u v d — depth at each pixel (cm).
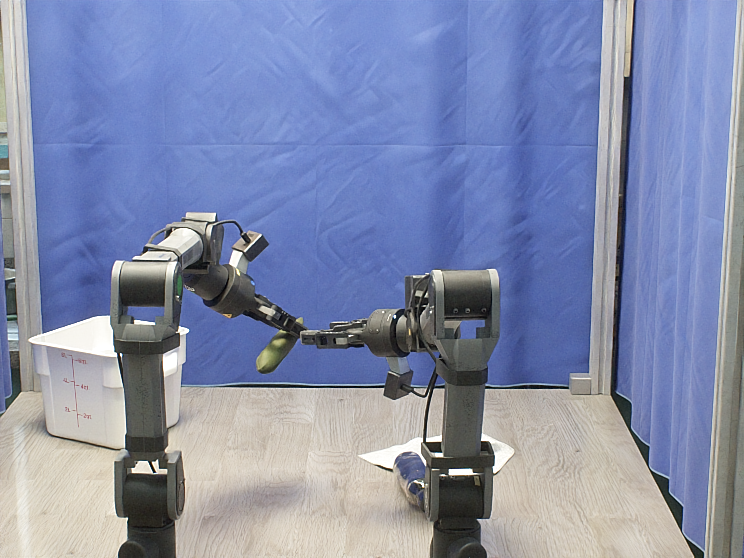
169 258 188.4
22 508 230.6
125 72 282.0
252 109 284.0
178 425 271.2
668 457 243.9
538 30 280.7
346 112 283.6
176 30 279.7
